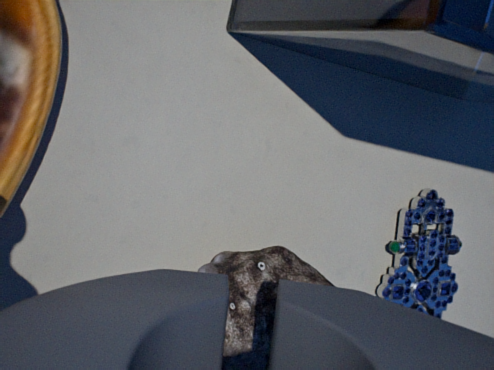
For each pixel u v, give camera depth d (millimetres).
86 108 179
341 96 209
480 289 243
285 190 206
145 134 186
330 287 130
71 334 80
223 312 108
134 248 190
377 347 87
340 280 219
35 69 164
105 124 182
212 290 111
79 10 175
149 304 95
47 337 78
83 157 181
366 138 215
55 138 177
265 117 200
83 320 85
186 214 195
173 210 193
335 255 217
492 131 235
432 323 105
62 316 85
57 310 88
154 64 184
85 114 179
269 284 179
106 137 182
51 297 93
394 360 83
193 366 101
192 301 100
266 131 201
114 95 181
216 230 199
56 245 181
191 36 187
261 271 181
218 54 191
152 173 189
